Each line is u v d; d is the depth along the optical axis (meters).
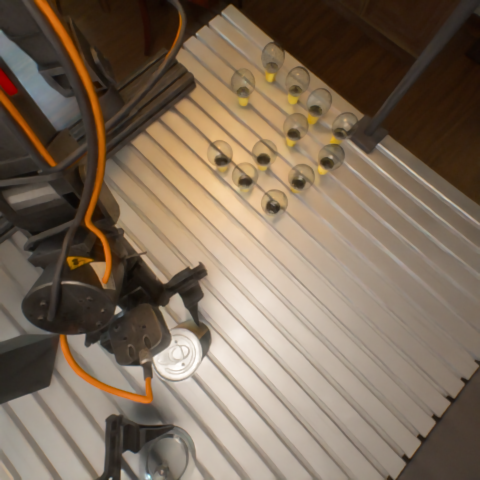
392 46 1.427
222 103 0.512
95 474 0.388
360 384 0.405
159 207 0.465
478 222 0.459
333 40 1.474
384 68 1.436
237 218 0.460
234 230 0.456
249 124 0.499
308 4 1.524
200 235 0.454
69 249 0.185
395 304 0.430
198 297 0.318
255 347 0.416
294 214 0.462
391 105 0.403
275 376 0.407
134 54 1.454
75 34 0.320
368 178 0.476
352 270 0.441
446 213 0.462
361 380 0.417
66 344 0.209
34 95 1.396
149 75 0.487
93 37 1.474
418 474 0.363
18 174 0.183
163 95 0.477
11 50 1.451
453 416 0.384
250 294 0.445
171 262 0.444
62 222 0.222
